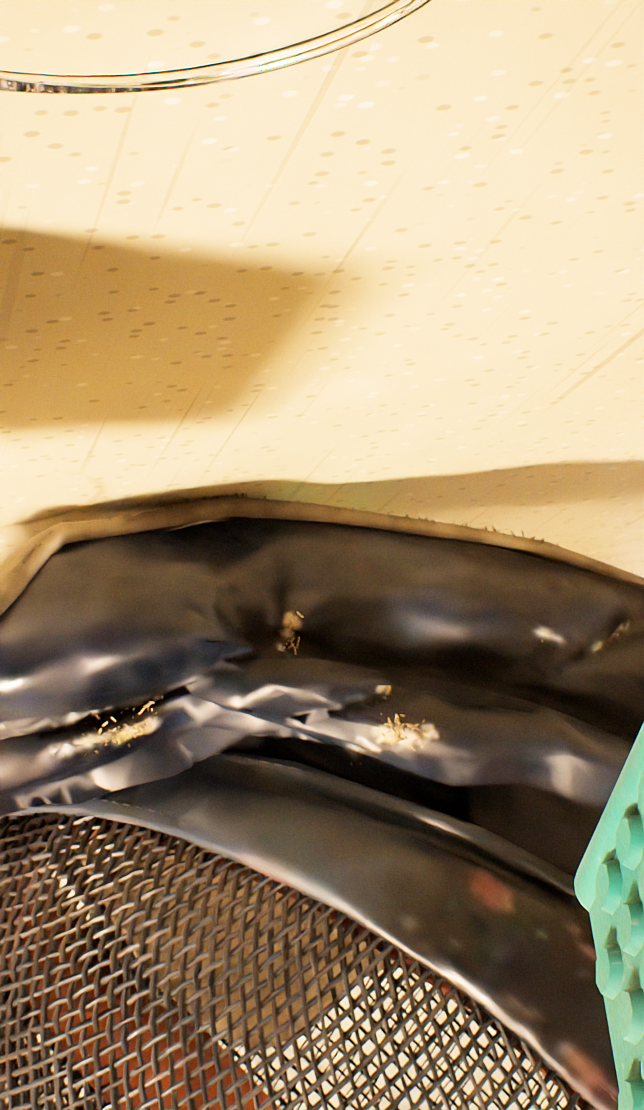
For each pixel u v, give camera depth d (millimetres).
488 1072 375
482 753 391
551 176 259
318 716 396
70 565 397
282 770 399
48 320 291
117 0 197
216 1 200
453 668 406
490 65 223
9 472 376
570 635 407
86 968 391
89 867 402
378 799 393
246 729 405
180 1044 380
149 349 311
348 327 312
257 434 370
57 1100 389
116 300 286
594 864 127
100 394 332
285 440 377
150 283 281
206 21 204
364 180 252
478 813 396
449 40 215
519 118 239
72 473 382
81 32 203
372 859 385
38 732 397
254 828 391
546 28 215
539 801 397
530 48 220
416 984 378
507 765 393
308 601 402
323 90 224
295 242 271
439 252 283
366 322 311
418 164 249
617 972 122
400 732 390
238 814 393
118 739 396
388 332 317
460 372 345
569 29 216
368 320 310
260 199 254
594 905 128
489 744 391
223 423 360
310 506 418
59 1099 389
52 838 412
